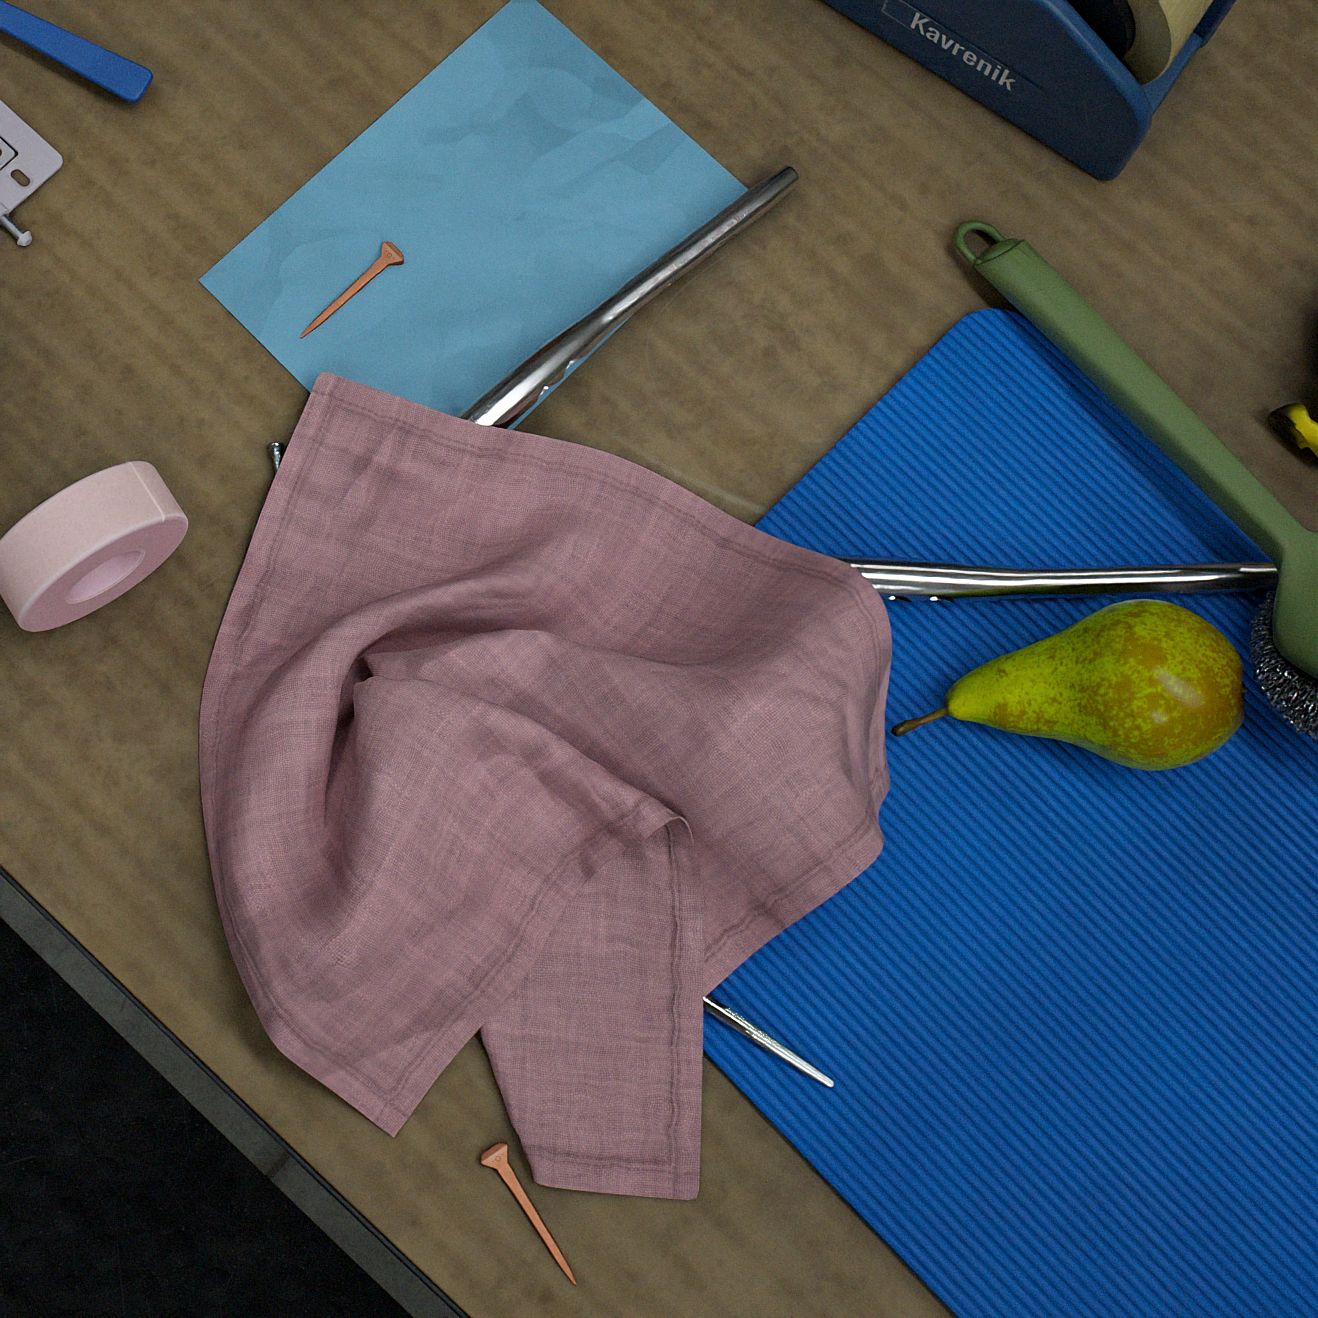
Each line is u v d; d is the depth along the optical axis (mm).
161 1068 1622
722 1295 742
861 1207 746
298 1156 767
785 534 836
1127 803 792
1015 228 882
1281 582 776
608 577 831
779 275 879
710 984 765
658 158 900
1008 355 858
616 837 768
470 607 812
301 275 888
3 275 895
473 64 919
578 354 858
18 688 832
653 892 771
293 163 907
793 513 839
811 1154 754
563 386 866
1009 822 792
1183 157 890
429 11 930
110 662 834
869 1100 759
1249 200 882
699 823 752
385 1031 764
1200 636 762
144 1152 1598
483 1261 750
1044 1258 737
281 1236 1572
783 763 737
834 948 779
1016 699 782
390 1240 755
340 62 923
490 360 871
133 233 899
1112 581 811
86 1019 1636
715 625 810
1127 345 832
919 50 901
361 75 921
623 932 774
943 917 781
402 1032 767
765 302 875
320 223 896
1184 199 883
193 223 900
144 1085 1616
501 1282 747
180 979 790
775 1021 771
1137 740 757
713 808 746
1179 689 751
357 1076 765
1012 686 784
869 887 786
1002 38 854
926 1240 741
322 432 858
